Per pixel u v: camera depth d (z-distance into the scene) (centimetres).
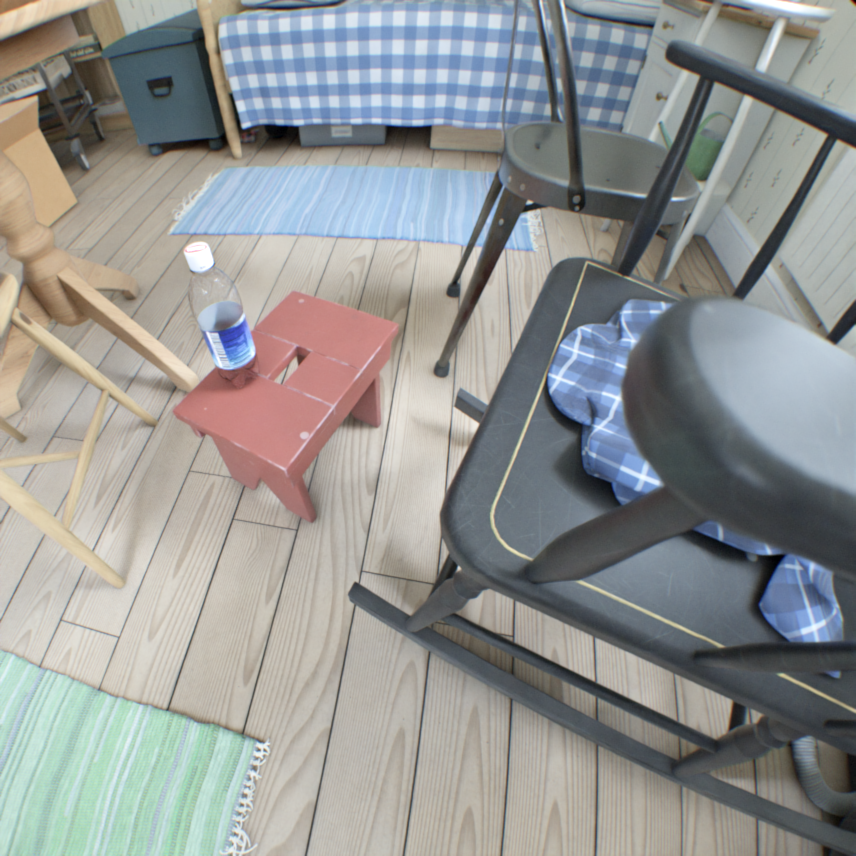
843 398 6.7
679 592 28.1
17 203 68.4
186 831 56.2
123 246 142.9
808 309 80.6
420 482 82.5
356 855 53.8
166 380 103.6
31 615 75.3
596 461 31.1
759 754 33.7
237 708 64.9
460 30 116.7
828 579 26.1
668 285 108.3
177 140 179.6
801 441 6.2
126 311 121.0
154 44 141.6
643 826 51.2
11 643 72.8
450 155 159.9
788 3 48.7
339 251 126.8
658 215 39.0
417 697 63.5
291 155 171.4
